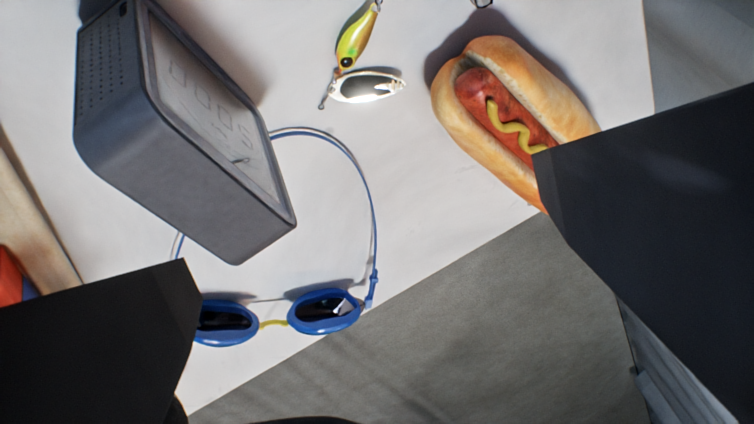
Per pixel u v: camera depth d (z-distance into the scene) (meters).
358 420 2.264
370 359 1.982
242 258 0.247
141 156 0.198
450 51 0.327
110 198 0.321
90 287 0.088
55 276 0.333
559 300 2.125
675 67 0.854
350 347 1.891
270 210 0.234
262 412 1.993
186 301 0.115
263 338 0.453
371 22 0.289
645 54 0.376
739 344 0.066
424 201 0.405
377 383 2.112
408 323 1.904
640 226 0.079
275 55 0.294
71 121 0.284
